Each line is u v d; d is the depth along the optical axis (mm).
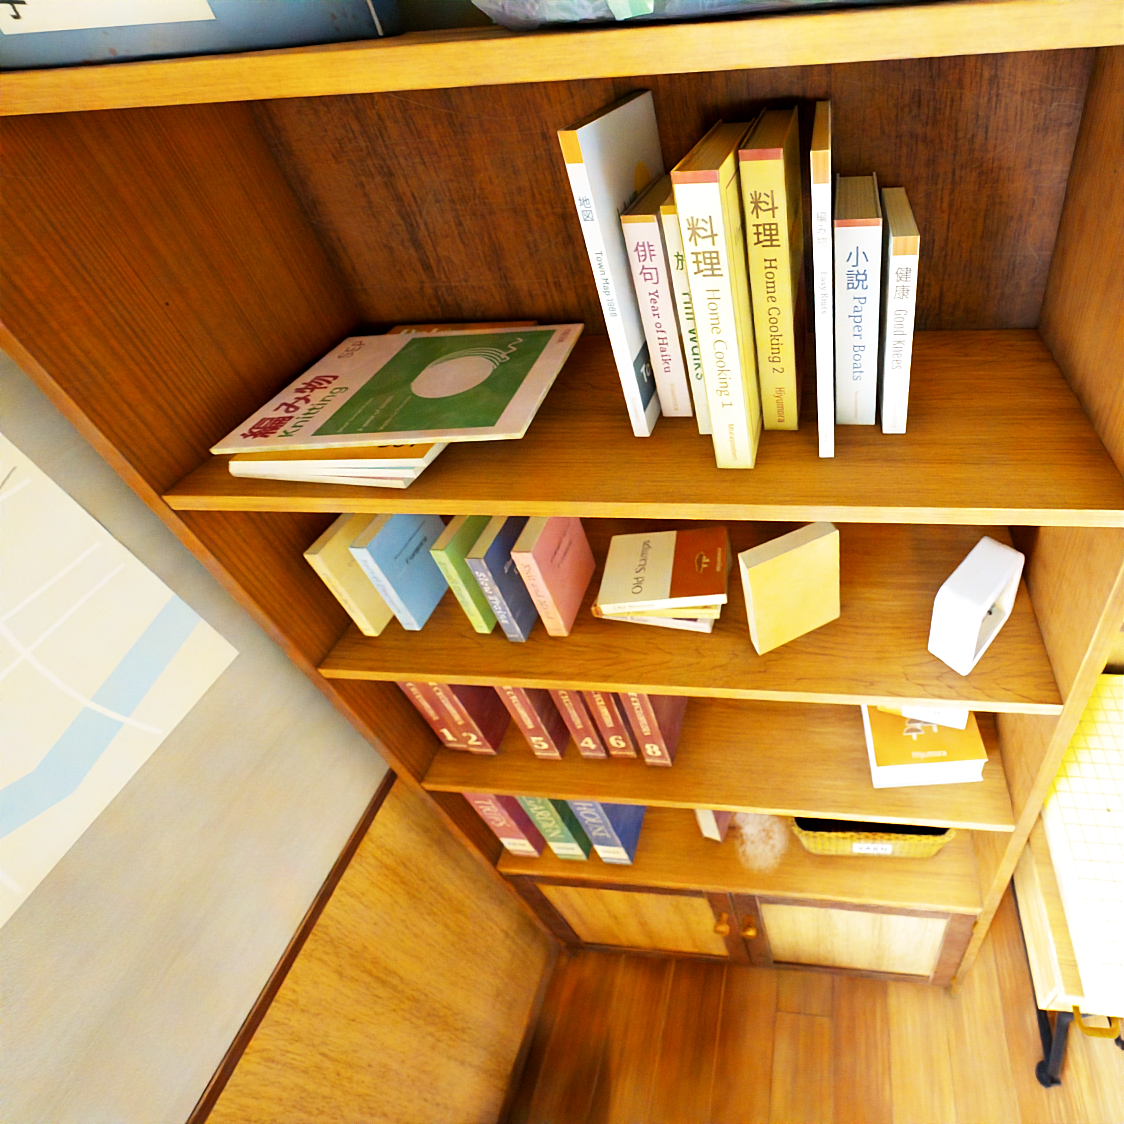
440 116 605
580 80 574
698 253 405
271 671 690
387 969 861
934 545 785
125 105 325
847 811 800
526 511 504
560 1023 1279
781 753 866
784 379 522
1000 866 851
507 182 638
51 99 326
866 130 578
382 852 853
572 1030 1269
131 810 554
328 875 765
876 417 562
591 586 766
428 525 743
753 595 612
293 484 535
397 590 690
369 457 517
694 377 522
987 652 657
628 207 491
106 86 320
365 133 621
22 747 479
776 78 559
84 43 340
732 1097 1178
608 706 791
